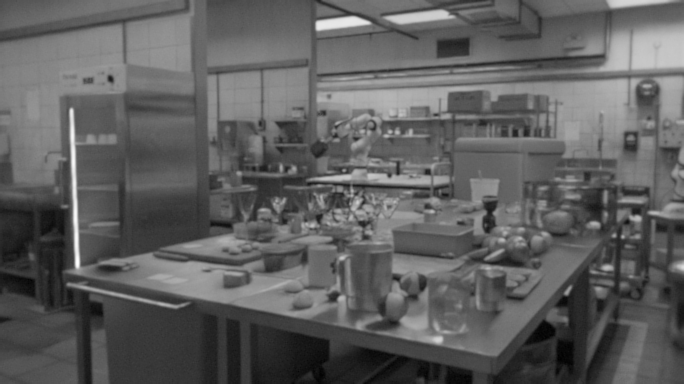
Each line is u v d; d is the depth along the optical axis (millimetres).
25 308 4340
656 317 4174
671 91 8173
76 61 4995
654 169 8352
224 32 8021
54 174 5178
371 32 9602
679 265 3605
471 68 9647
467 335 1411
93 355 3420
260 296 1762
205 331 2211
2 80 5612
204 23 4329
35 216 4424
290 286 1796
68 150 4090
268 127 7738
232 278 1893
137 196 3872
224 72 8073
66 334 3791
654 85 8139
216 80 8161
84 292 2110
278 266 2095
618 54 8489
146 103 3902
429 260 2240
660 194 8335
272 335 2835
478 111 6859
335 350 3507
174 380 2283
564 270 2123
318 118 10400
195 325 2195
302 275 2039
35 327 3932
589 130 8767
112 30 4723
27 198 4440
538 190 3150
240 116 7978
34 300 4597
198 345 2203
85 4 4878
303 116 7338
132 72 3793
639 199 4880
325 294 1695
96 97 3883
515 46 9249
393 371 3189
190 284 1909
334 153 10546
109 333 2471
